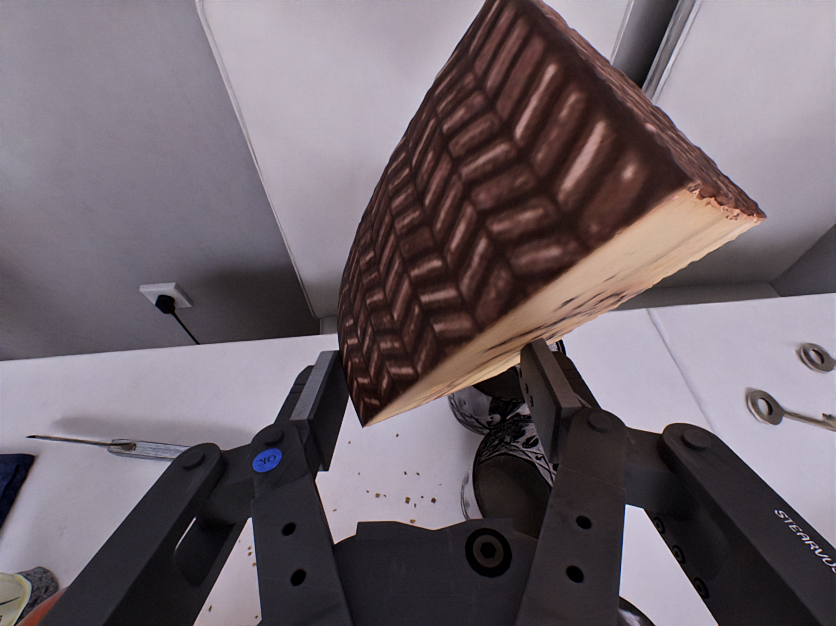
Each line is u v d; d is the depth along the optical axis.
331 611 0.051
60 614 0.060
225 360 0.355
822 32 0.428
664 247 0.073
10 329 0.971
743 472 0.071
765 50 0.439
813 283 1.142
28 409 0.329
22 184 0.625
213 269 0.845
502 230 0.059
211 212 0.709
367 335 0.099
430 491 0.287
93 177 0.625
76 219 0.695
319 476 0.295
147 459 0.304
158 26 0.460
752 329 0.367
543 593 0.052
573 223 0.050
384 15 0.379
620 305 0.747
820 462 0.296
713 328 0.368
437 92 0.079
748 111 0.492
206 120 0.562
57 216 0.685
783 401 0.325
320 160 0.488
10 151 0.576
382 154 0.490
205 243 0.775
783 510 0.064
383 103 0.442
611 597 0.051
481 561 0.062
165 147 0.592
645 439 0.086
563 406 0.093
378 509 0.281
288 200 0.528
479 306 0.064
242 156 0.617
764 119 0.502
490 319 0.063
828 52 0.444
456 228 0.067
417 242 0.077
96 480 0.295
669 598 0.248
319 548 0.061
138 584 0.065
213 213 0.711
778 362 0.346
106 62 0.488
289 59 0.400
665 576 0.255
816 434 0.308
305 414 0.099
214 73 0.510
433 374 0.083
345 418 0.321
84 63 0.486
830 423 0.311
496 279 0.060
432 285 0.073
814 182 0.586
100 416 0.325
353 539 0.069
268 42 0.387
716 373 0.341
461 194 0.066
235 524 0.092
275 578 0.057
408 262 0.080
